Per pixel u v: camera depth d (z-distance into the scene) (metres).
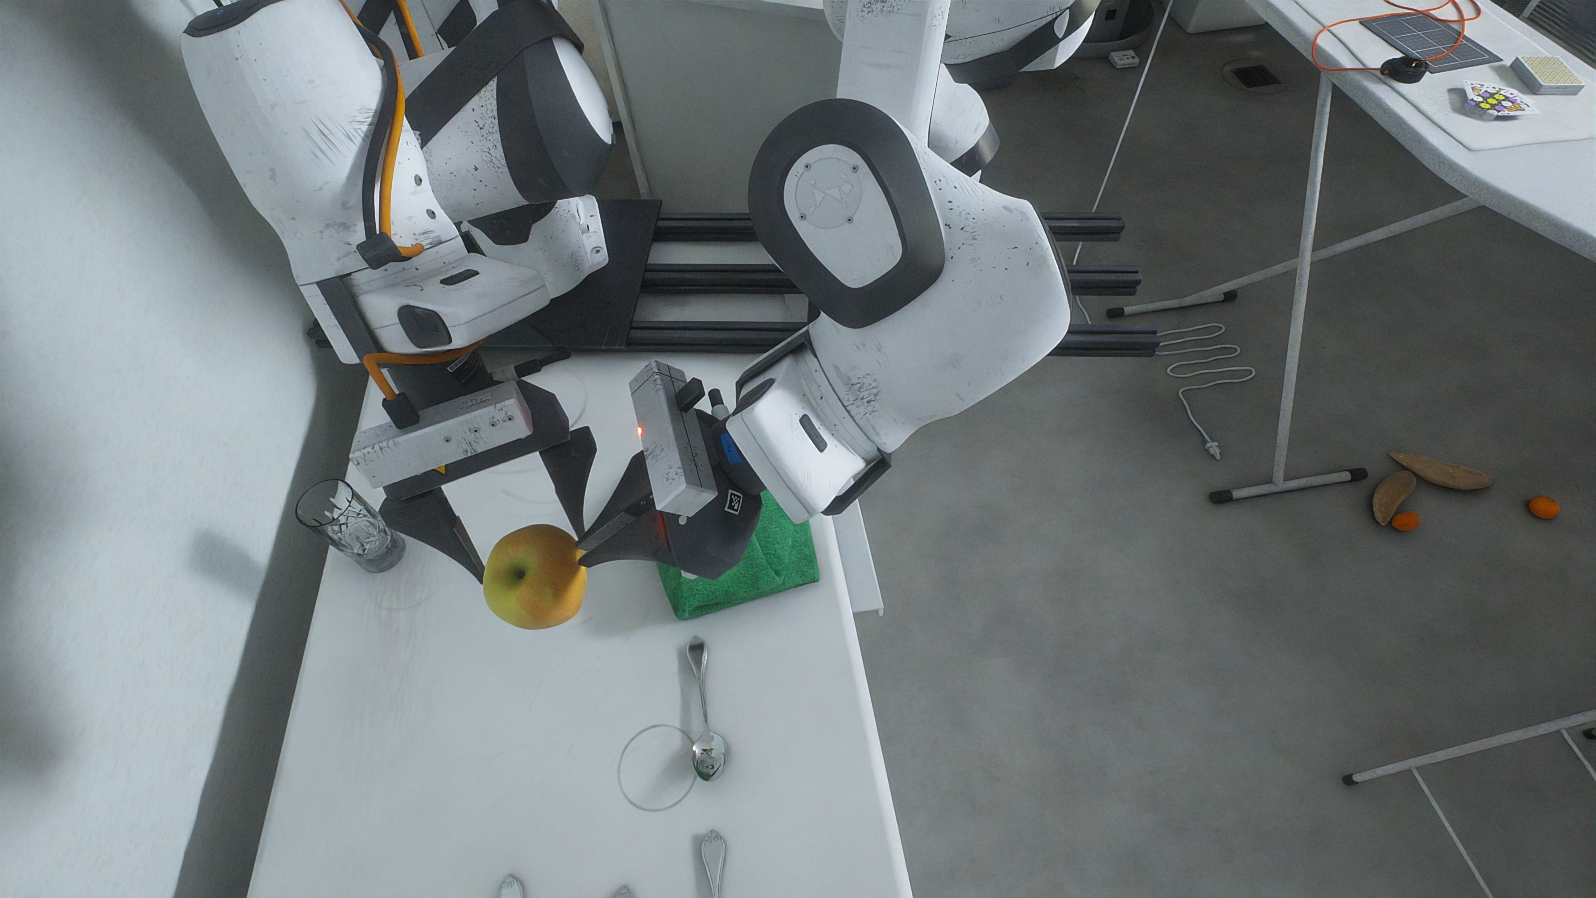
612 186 2.546
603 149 0.453
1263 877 1.303
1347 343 1.997
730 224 1.038
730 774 0.651
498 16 0.401
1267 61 2.816
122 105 0.722
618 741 0.671
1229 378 1.946
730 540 0.424
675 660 0.712
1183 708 1.473
